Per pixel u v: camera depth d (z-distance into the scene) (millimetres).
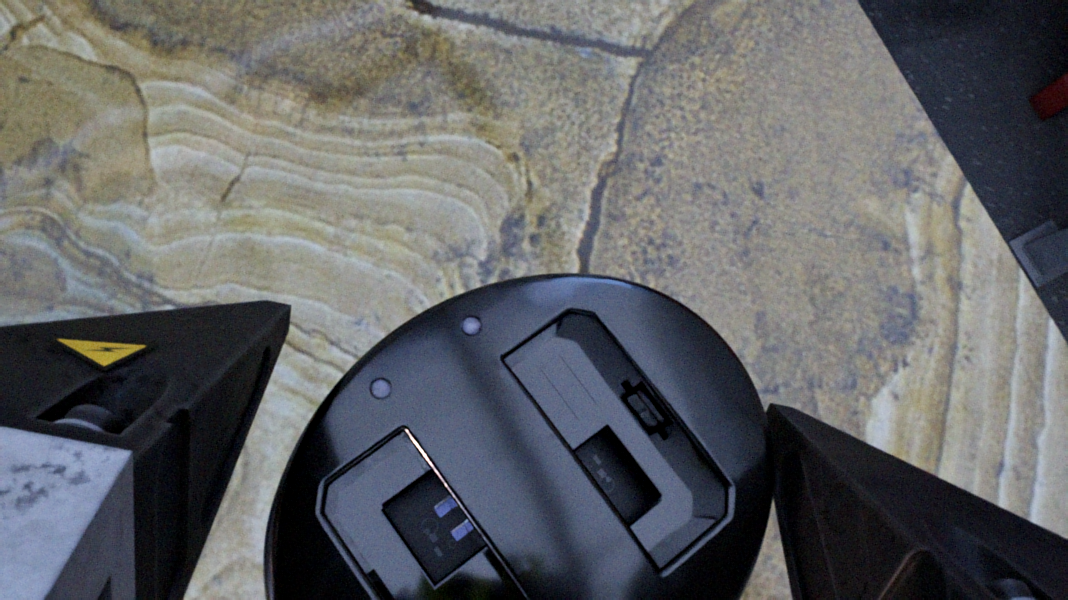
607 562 121
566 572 120
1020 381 267
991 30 1118
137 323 111
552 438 125
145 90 278
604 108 280
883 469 122
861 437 263
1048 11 1124
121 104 277
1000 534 106
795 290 271
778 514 133
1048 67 1111
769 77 283
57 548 64
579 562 121
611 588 121
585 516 122
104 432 78
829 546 115
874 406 265
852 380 266
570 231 273
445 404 125
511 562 120
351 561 119
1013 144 1092
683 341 133
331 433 124
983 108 1099
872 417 264
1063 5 1126
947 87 1103
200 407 93
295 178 274
